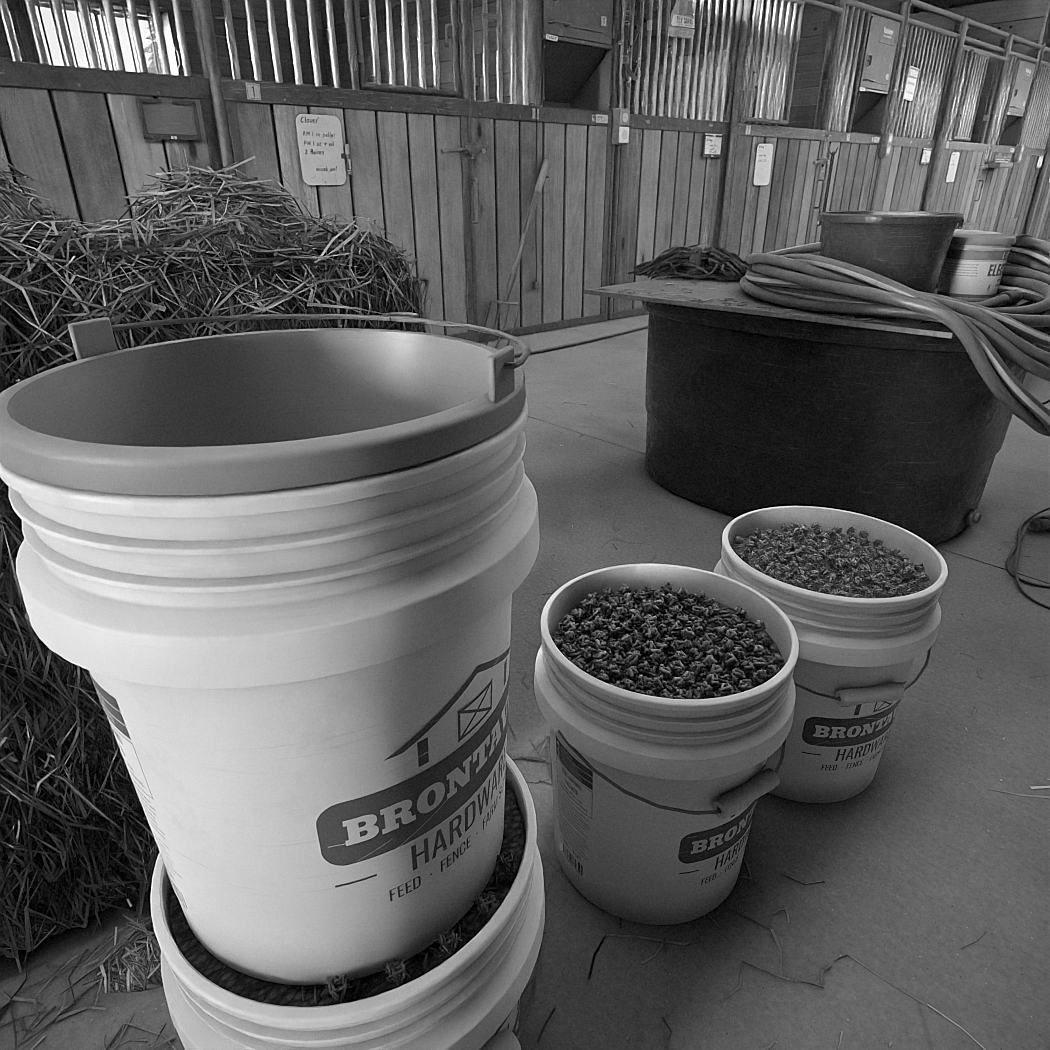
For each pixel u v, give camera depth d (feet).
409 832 1.466
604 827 2.799
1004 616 5.063
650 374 6.997
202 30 9.174
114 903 2.959
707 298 6.184
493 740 1.623
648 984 2.744
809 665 3.191
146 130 9.207
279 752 1.264
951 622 4.997
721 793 2.647
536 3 12.475
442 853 1.569
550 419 9.365
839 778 3.468
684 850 2.748
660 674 2.659
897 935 2.919
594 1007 2.669
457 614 1.247
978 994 2.705
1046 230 33.984
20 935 2.735
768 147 17.667
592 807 2.797
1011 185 29.751
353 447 1.049
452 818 1.551
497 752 1.673
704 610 2.974
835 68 18.505
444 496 1.204
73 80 8.590
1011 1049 2.533
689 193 16.628
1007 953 2.849
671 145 15.711
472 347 1.672
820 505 5.941
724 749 2.485
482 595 1.287
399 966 1.590
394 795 1.399
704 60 15.609
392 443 1.080
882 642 3.056
